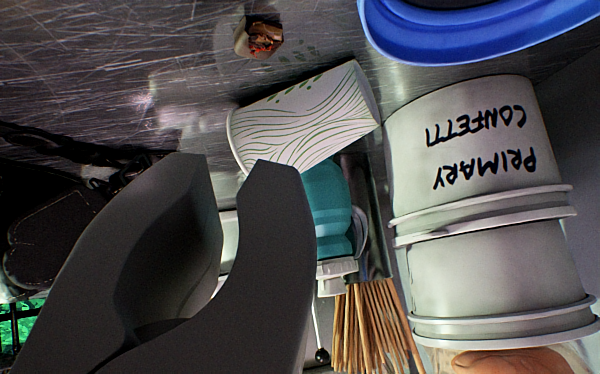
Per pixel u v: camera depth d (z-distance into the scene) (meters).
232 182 0.598
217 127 0.389
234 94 0.330
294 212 0.129
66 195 0.375
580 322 0.362
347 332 0.531
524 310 0.356
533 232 0.369
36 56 0.247
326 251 0.443
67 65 0.259
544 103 0.527
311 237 0.121
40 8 0.211
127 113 0.334
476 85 0.377
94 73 0.272
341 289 0.457
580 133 0.487
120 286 0.110
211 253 0.174
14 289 0.378
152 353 0.097
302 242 0.119
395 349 0.549
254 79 0.311
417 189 0.400
